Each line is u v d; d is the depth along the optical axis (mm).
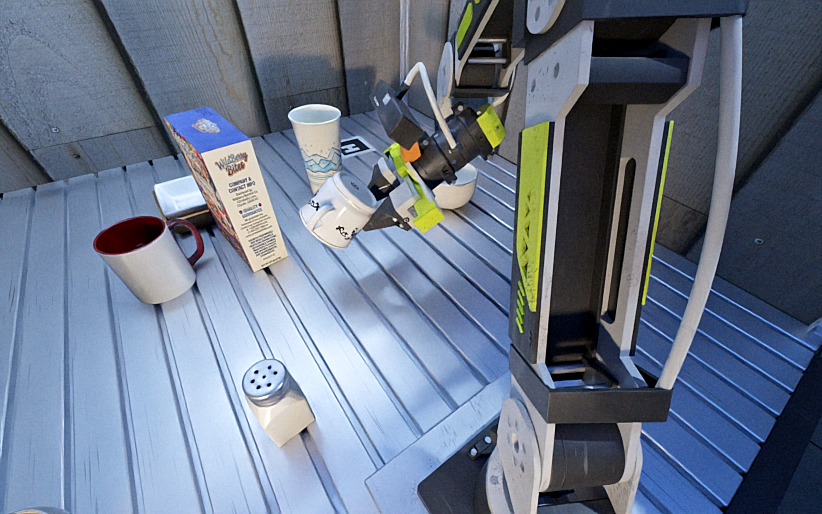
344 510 326
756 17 416
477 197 702
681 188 553
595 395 180
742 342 466
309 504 319
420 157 416
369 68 940
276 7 738
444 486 306
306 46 817
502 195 711
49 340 432
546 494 238
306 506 317
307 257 557
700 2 134
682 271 563
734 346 461
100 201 668
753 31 423
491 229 627
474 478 311
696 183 534
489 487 248
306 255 560
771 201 472
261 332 453
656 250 600
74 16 581
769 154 455
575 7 140
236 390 395
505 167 797
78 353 421
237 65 758
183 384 397
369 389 400
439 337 455
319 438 360
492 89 368
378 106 383
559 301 222
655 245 610
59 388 389
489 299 517
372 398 393
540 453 197
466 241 600
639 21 151
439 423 360
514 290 216
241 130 841
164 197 594
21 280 504
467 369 423
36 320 453
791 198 455
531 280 186
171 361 430
